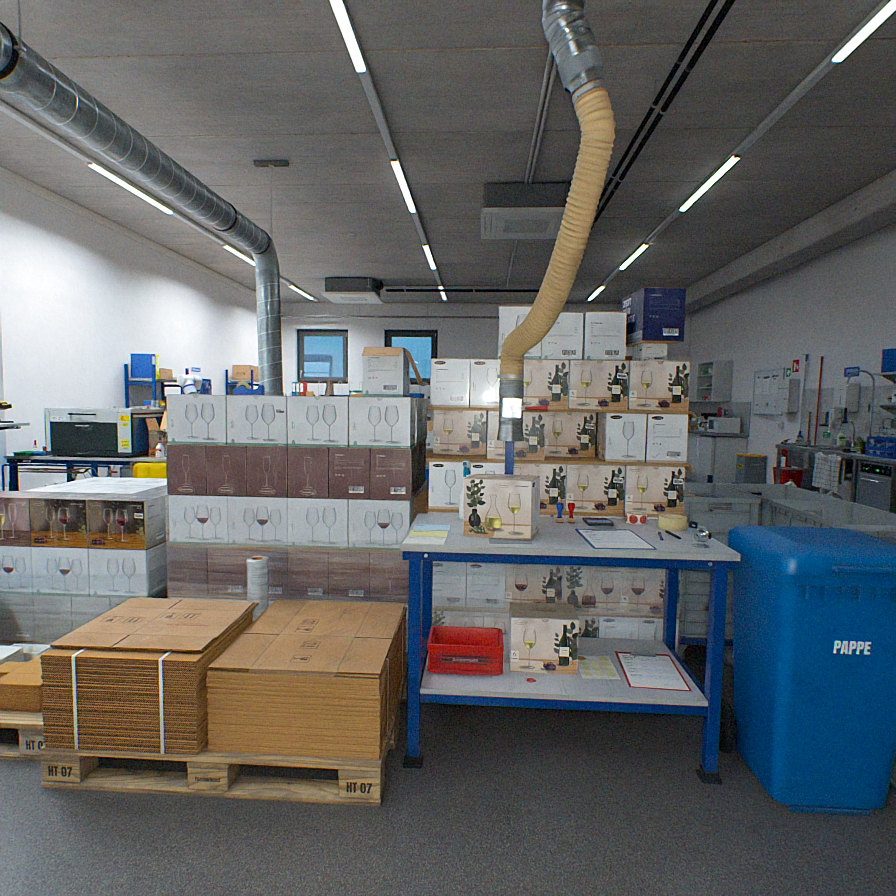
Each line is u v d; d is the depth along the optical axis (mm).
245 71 3920
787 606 1892
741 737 2238
